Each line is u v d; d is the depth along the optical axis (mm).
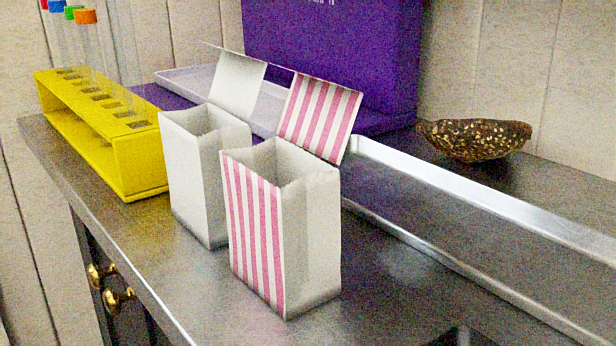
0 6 716
